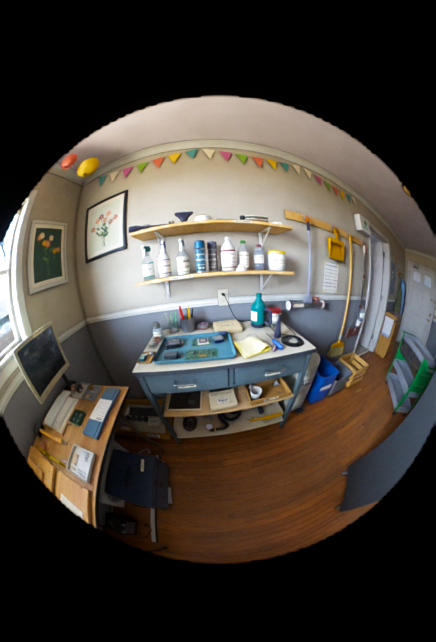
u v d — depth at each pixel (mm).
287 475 611
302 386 1040
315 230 856
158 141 303
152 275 772
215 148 483
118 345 1044
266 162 569
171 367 625
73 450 214
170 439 991
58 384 491
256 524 261
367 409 852
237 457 839
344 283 1081
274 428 1046
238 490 569
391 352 1489
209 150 485
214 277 949
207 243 781
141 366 630
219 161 561
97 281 813
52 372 365
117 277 839
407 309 1299
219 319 1075
